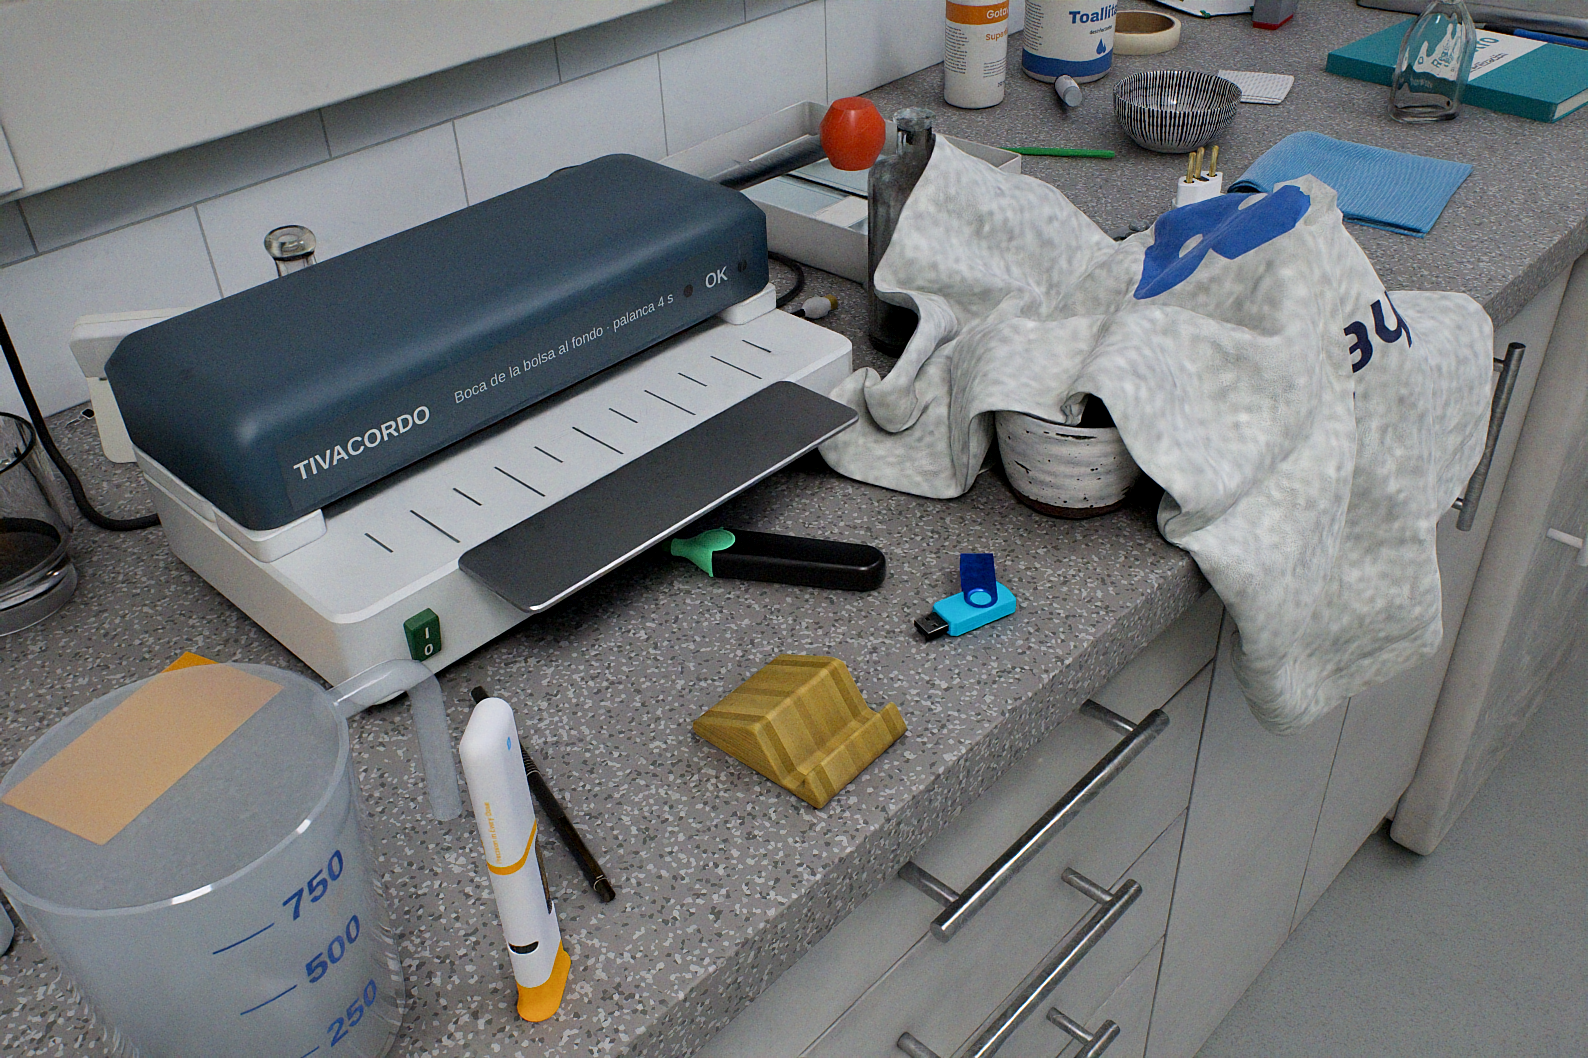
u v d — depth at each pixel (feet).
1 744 2.099
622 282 2.408
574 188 2.635
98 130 2.615
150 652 2.262
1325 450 2.437
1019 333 2.473
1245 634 2.458
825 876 1.844
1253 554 2.388
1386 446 2.598
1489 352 2.967
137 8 2.584
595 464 2.294
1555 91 3.969
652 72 3.715
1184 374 2.389
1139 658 2.735
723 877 1.837
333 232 3.209
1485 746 5.375
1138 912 3.367
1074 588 2.306
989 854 2.560
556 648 2.231
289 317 2.233
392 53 2.989
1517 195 3.536
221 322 2.228
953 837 2.415
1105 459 2.333
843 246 3.243
